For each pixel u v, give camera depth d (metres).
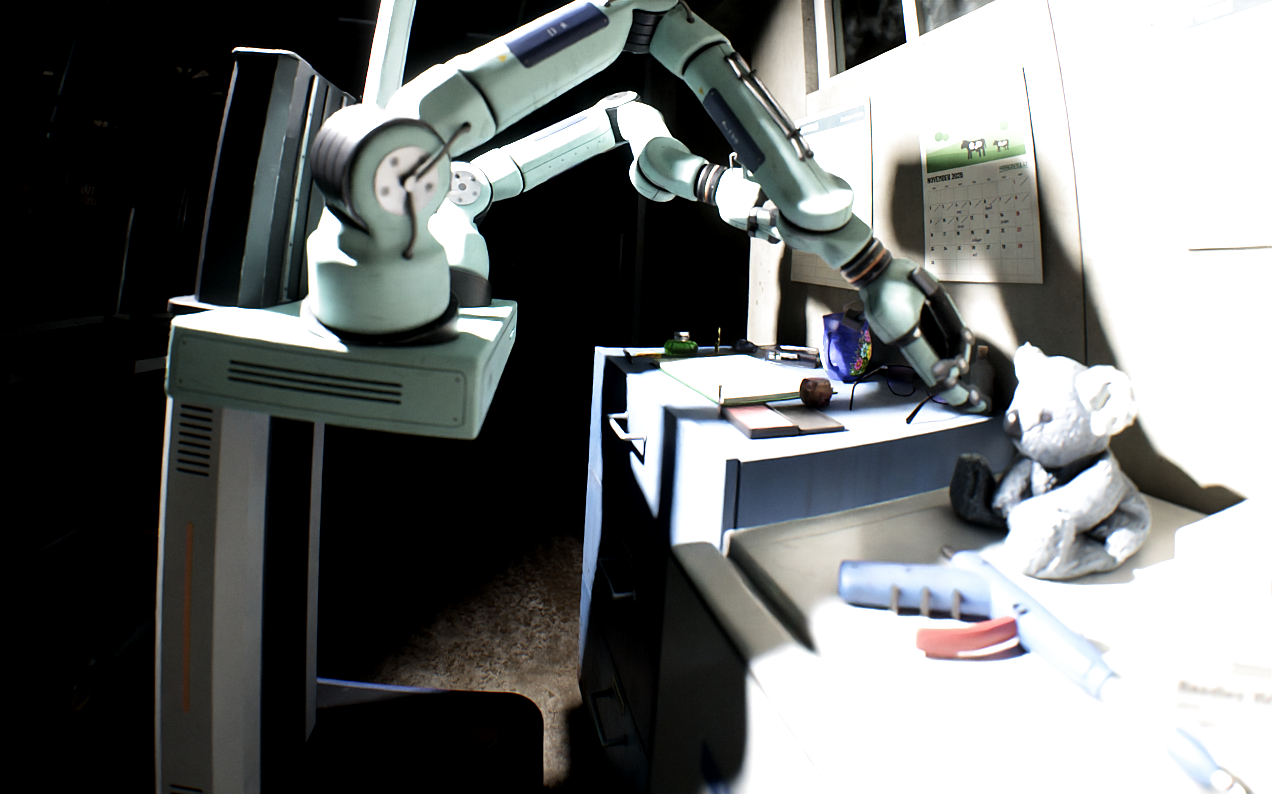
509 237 12.315
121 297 1.865
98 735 0.669
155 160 3.099
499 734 0.672
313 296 0.481
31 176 1.914
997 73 0.792
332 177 0.463
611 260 2.891
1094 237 0.601
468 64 0.562
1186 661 0.204
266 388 0.432
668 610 0.426
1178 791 0.159
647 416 0.813
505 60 0.578
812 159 0.603
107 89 3.217
